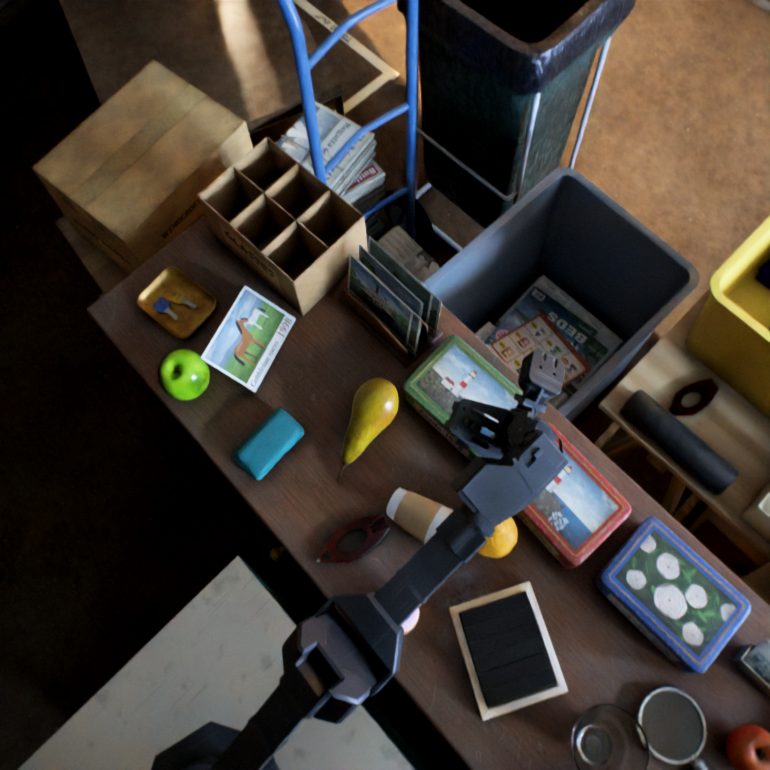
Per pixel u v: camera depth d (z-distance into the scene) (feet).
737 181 7.334
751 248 4.128
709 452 4.206
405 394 3.713
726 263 4.093
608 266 5.893
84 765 3.236
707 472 4.182
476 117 5.620
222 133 4.618
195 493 6.296
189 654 3.401
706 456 4.191
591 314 6.287
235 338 3.828
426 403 3.585
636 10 8.316
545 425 2.649
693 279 5.189
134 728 3.287
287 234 3.856
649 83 7.884
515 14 5.927
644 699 3.146
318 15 8.494
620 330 6.288
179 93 4.766
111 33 6.474
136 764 3.229
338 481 3.607
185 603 5.936
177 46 6.378
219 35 6.409
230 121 4.654
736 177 7.354
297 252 4.049
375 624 2.463
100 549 6.139
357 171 5.995
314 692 2.304
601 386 5.974
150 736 3.271
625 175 7.421
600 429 6.370
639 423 4.356
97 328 6.978
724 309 4.073
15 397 6.728
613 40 8.150
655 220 7.193
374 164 6.094
